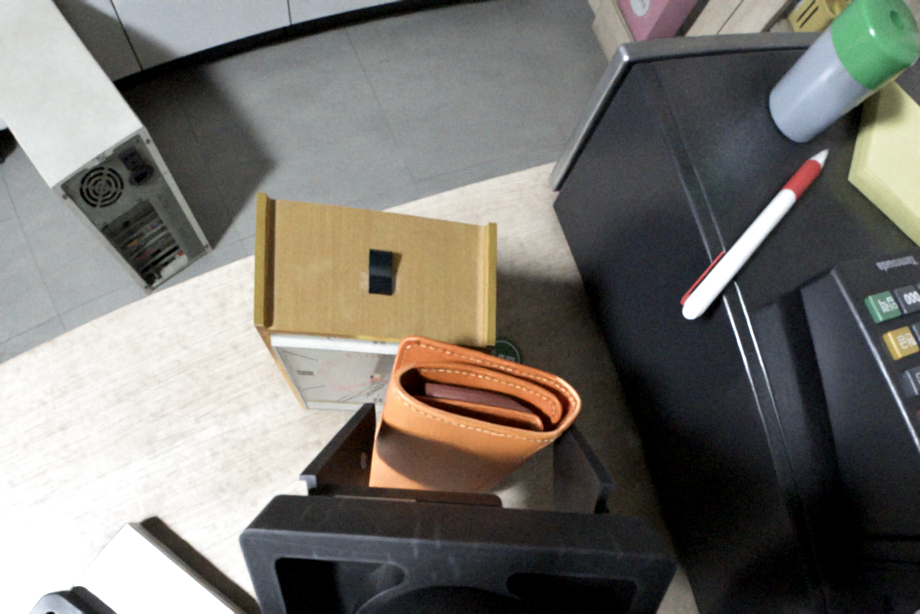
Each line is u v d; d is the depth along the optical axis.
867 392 0.174
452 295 0.155
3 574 0.216
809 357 0.195
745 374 0.191
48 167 0.518
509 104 0.948
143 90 0.778
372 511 0.096
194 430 0.230
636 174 0.190
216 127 0.823
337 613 0.119
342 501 0.099
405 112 0.902
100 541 0.226
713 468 0.235
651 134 0.173
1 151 0.728
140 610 0.223
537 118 0.966
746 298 0.184
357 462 0.149
